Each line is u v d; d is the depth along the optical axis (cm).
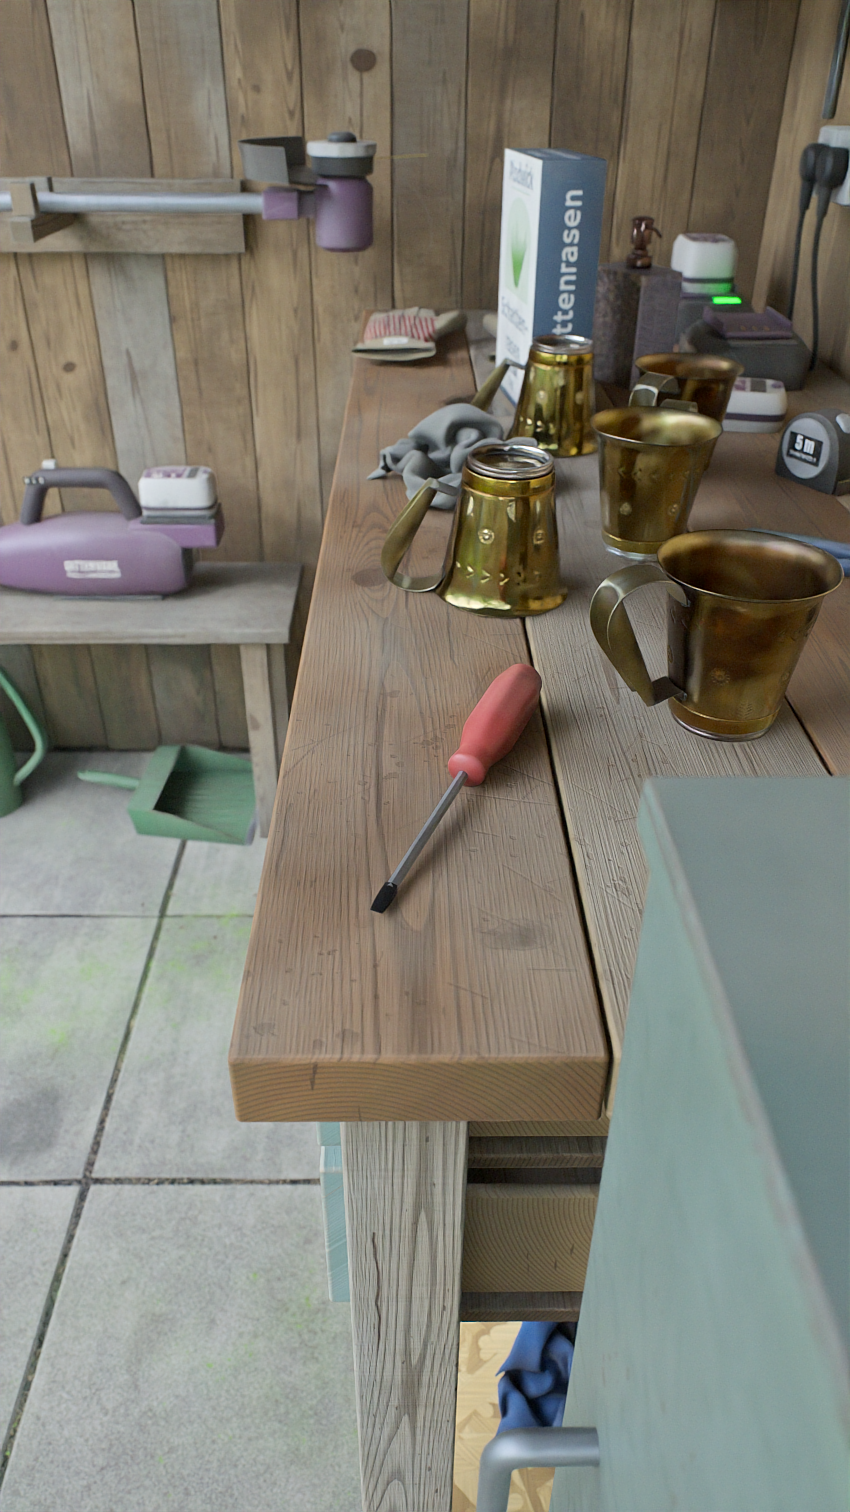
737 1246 21.7
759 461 104.1
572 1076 42.1
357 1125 48.3
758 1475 20.4
